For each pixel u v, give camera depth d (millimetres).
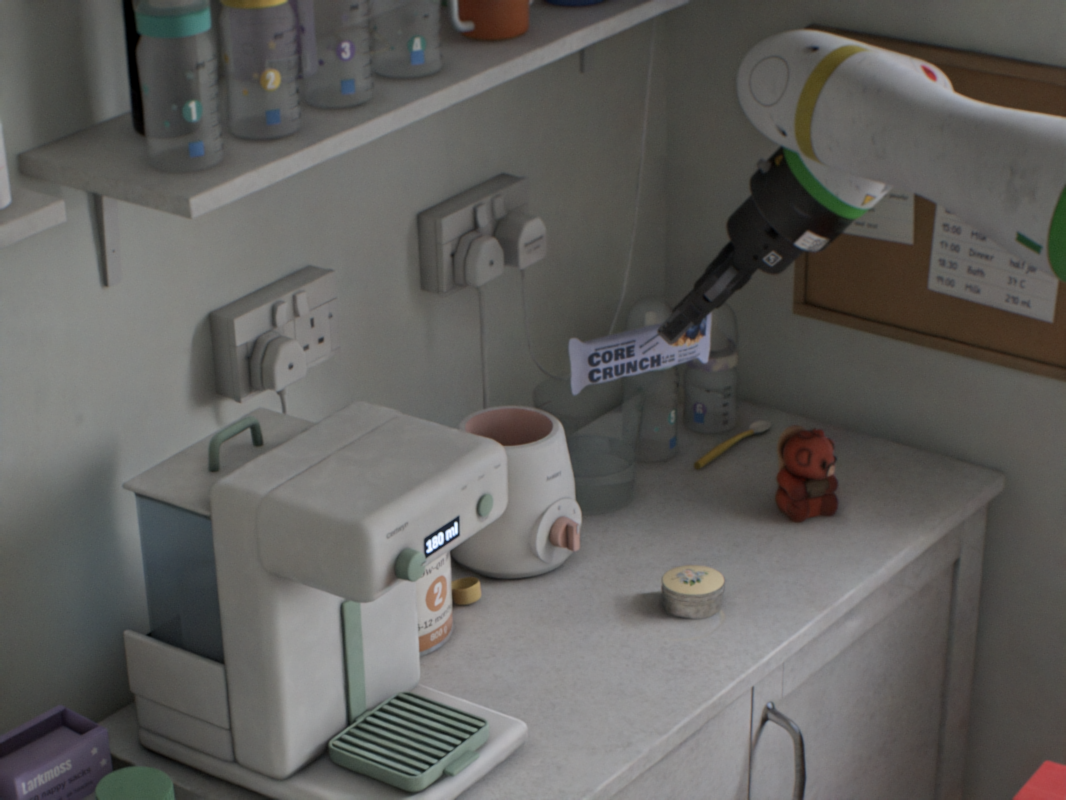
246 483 2055
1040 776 2376
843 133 2113
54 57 2064
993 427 2716
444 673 2382
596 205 2760
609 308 2845
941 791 2861
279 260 2366
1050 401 2656
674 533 2607
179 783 2237
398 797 2147
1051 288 2580
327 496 2028
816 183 2297
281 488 2045
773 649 2394
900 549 2556
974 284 2637
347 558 1992
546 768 2231
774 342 2857
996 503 2757
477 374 2680
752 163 2770
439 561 2379
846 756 2643
